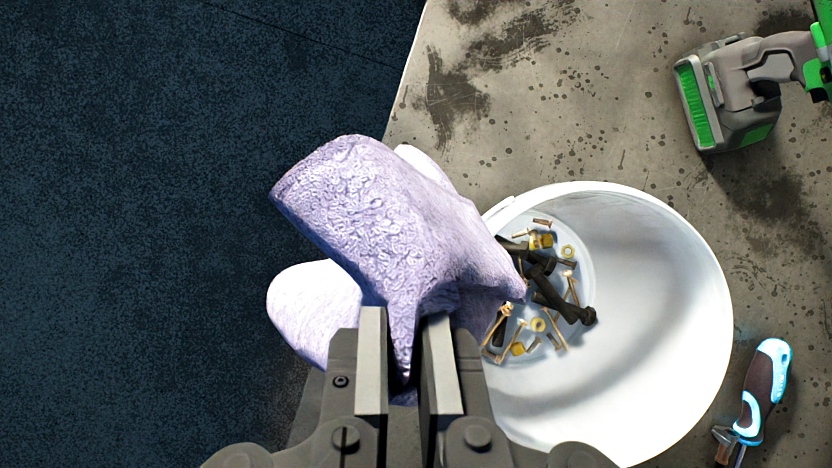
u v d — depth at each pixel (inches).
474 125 23.00
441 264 5.49
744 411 23.85
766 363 23.24
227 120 56.64
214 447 58.25
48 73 55.14
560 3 23.01
